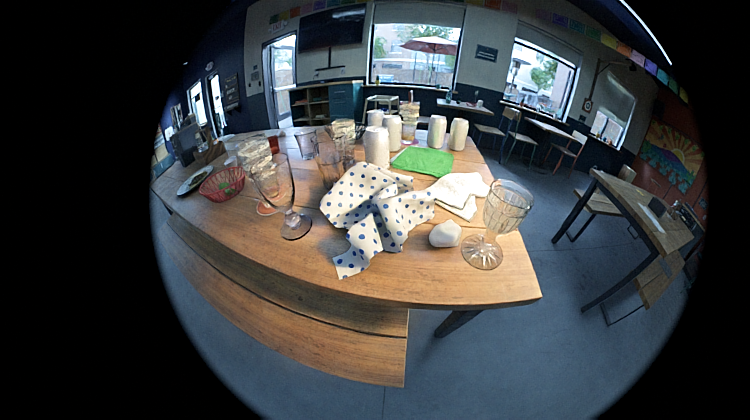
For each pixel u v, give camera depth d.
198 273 0.264
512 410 0.353
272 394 0.232
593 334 0.610
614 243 1.331
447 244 0.281
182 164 0.349
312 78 2.152
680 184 1.155
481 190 0.438
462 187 0.411
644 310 0.582
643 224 0.462
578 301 0.843
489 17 1.580
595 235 1.428
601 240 1.366
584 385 0.340
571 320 0.737
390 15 1.646
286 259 0.224
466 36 1.827
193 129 1.060
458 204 0.379
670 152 1.388
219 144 0.466
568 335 0.657
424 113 2.637
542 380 0.463
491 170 2.277
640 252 1.192
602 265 1.091
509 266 0.275
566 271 1.066
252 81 1.904
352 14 1.479
